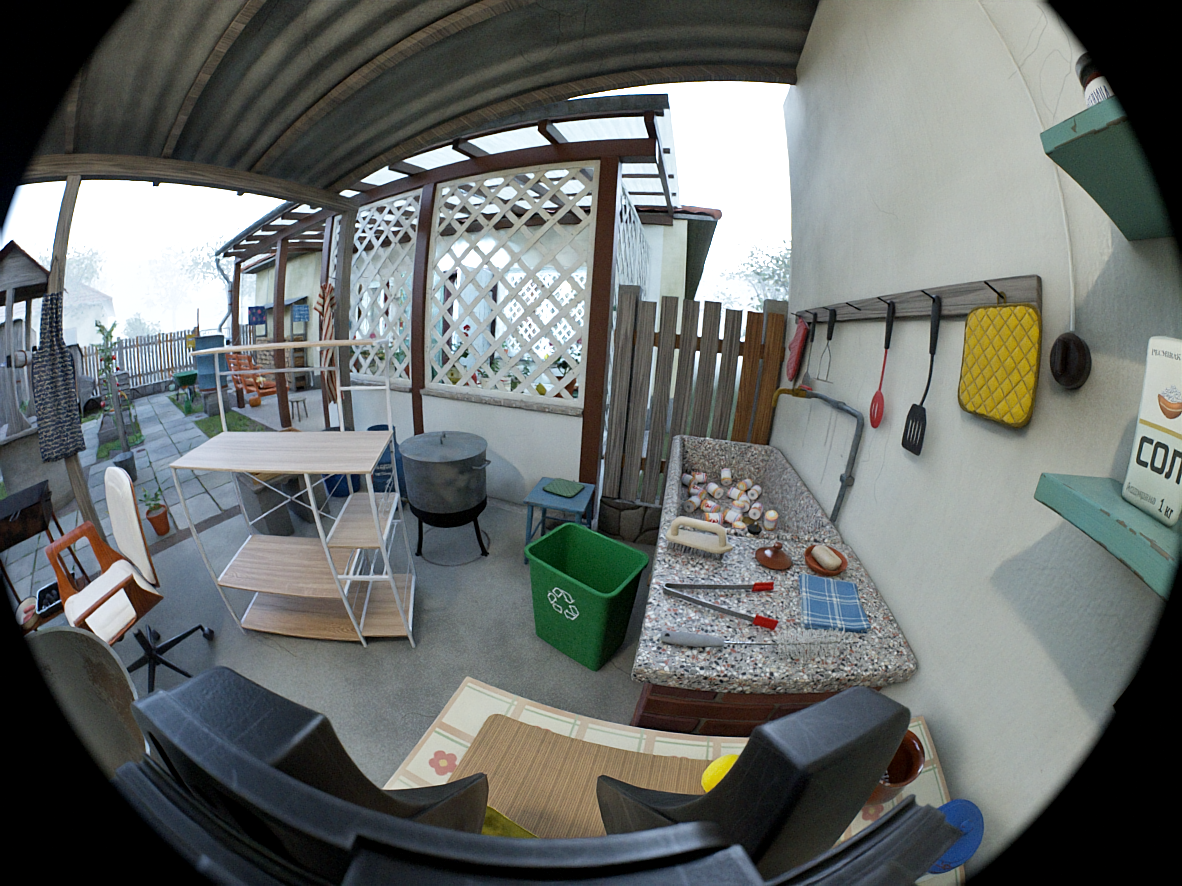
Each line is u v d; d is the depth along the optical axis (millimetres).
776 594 582
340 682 804
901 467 571
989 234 267
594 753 293
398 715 760
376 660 969
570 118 1602
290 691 659
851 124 668
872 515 655
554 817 196
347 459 955
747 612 541
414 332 2398
